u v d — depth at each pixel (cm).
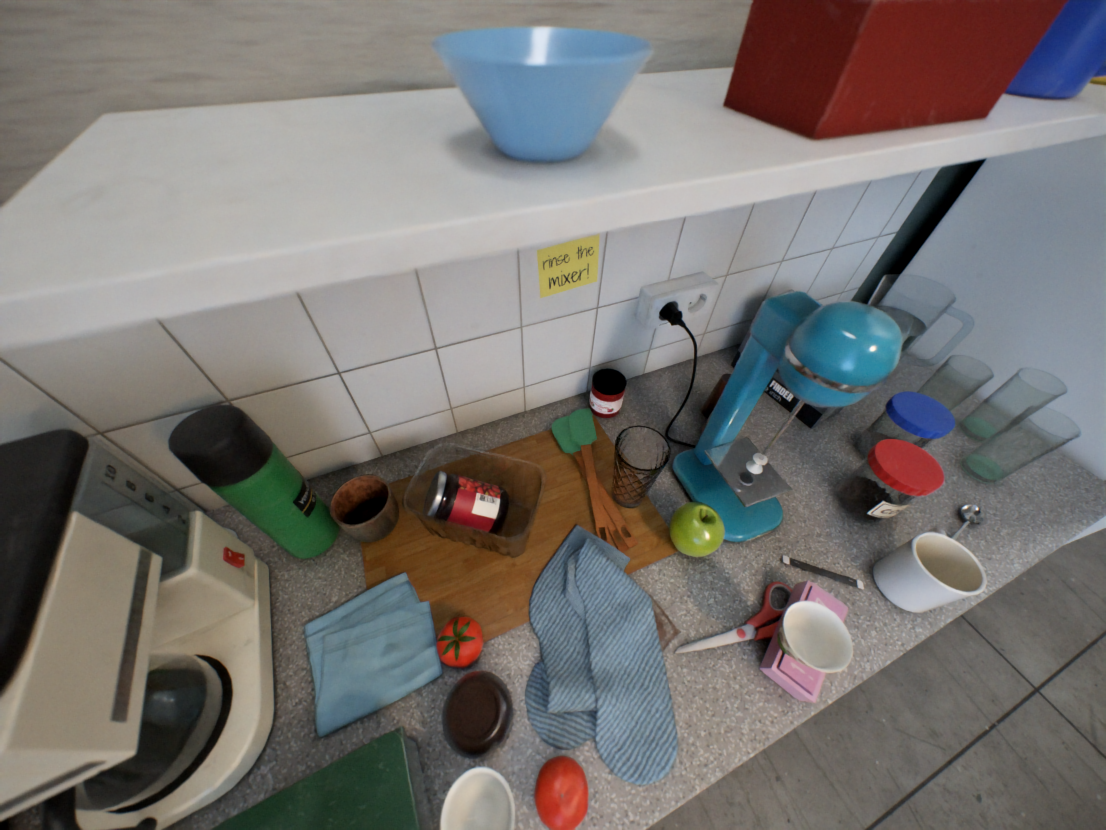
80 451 34.1
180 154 26.3
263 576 56.5
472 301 58.0
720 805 108.4
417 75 38.8
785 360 44.8
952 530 65.1
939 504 68.2
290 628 54.4
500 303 60.2
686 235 65.5
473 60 20.3
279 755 45.8
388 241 19.7
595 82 21.2
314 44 34.6
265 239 18.8
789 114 31.2
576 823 39.7
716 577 59.6
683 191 24.5
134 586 34.5
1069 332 73.2
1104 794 110.9
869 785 111.4
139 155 26.1
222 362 49.7
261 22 32.6
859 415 81.2
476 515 57.4
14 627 24.9
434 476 60.6
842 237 82.8
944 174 83.1
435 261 21.3
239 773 43.1
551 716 47.9
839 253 86.3
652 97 38.7
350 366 57.4
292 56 34.6
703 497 66.0
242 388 53.1
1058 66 38.6
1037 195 72.0
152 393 48.9
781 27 30.1
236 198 21.8
